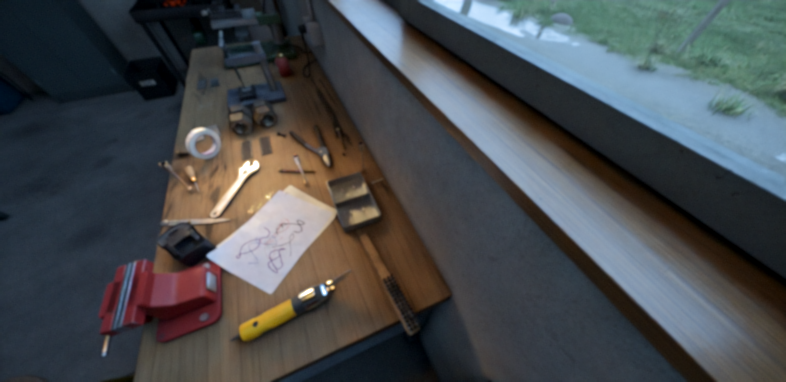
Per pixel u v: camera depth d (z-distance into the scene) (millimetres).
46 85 2605
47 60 2481
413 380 1202
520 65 348
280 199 806
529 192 263
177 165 908
